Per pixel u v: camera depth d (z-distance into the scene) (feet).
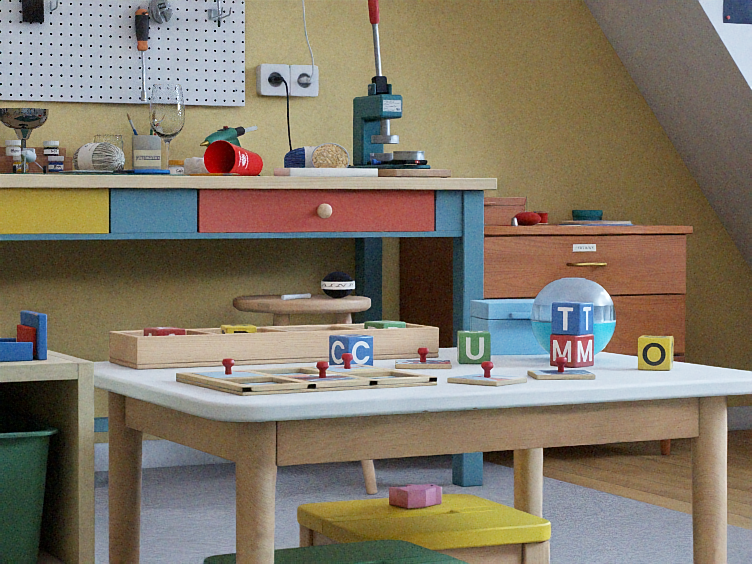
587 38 17.372
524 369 7.450
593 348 7.598
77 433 6.499
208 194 13.573
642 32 16.933
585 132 17.405
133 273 15.523
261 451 6.371
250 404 6.207
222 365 7.568
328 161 14.919
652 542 12.260
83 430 6.498
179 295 15.709
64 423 6.639
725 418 7.272
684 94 17.090
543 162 17.219
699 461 7.270
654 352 7.403
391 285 16.583
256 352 7.631
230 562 7.014
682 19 16.300
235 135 15.281
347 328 7.988
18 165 14.526
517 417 6.880
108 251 15.421
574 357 7.514
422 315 16.212
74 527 6.550
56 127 15.185
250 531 6.379
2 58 14.889
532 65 17.125
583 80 17.372
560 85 17.265
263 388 6.460
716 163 17.468
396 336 7.910
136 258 15.529
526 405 6.685
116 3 15.283
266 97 15.982
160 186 13.320
